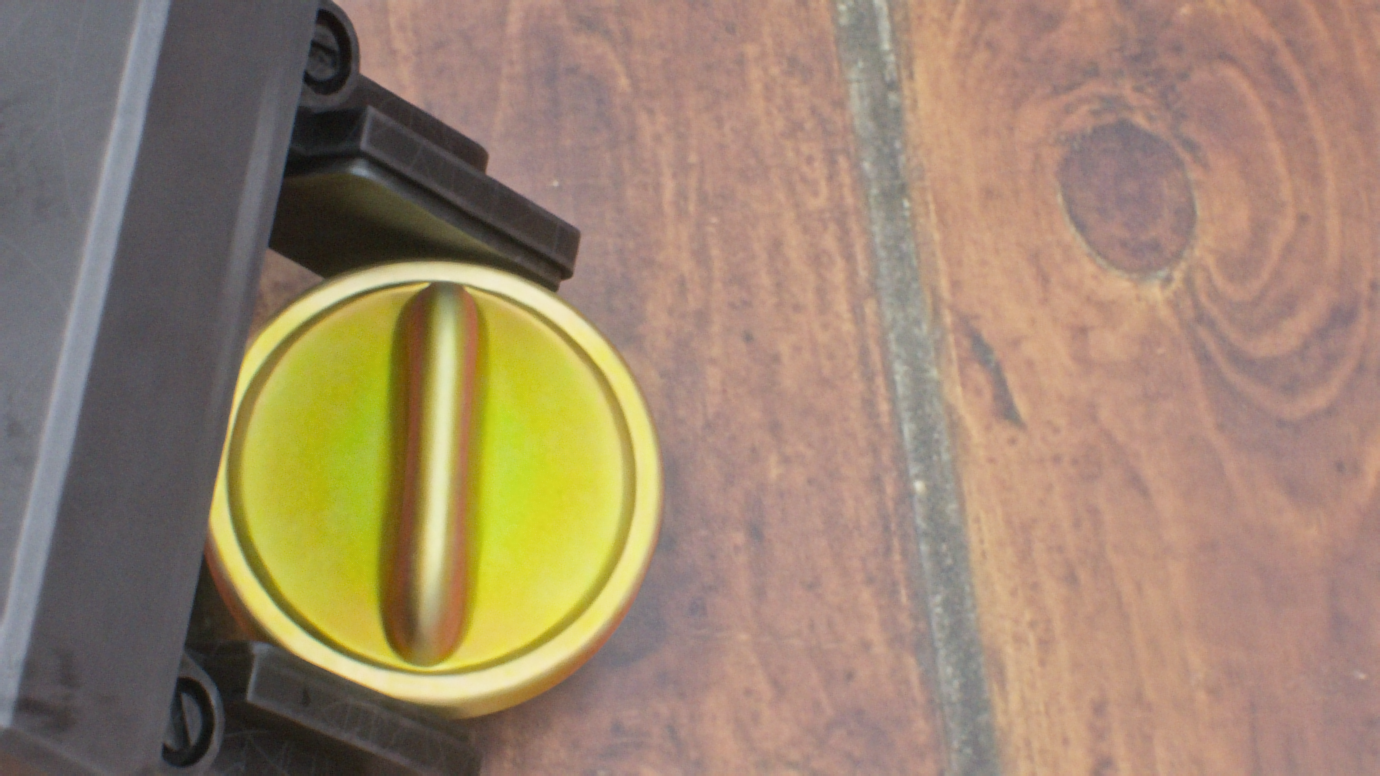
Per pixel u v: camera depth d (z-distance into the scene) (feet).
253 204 1.132
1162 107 1.704
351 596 1.465
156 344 1.087
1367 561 1.653
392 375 1.488
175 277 1.095
